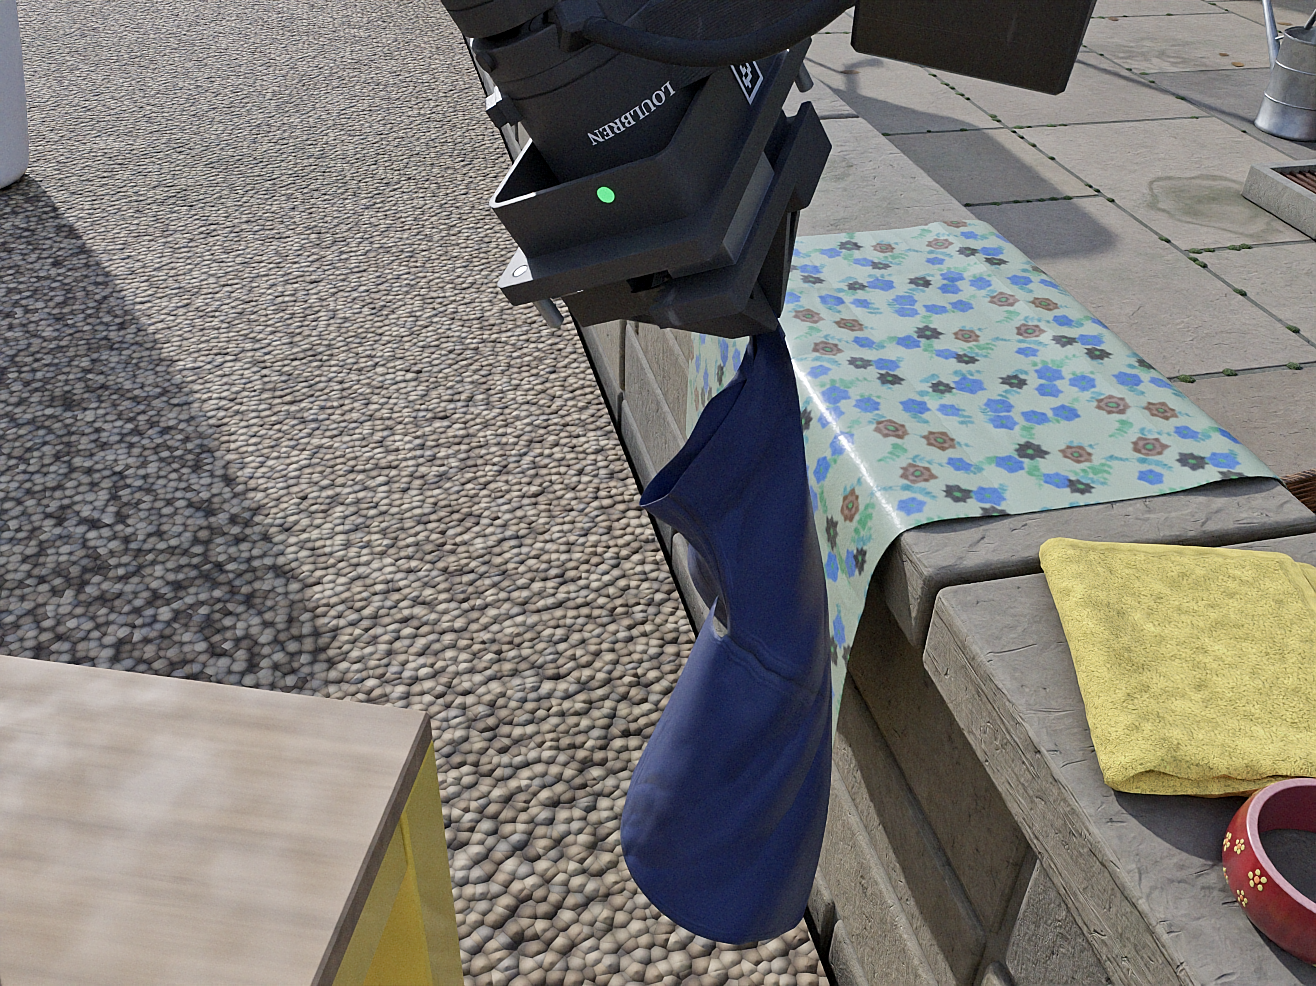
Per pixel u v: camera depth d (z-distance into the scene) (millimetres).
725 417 398
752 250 308
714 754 447
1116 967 493
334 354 1716
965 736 611
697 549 438
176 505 1411
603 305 346
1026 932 631
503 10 284
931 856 745
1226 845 472
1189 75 3348
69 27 3055
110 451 1498
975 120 2967
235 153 2360
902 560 661
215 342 1734
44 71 2751
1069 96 3157
